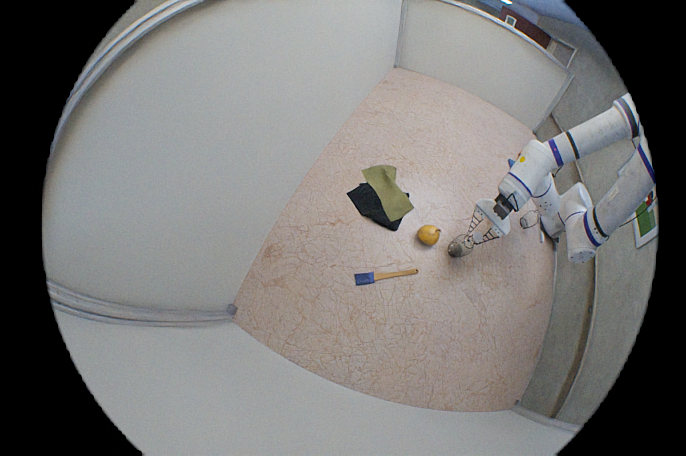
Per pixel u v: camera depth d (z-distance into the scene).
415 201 0.677
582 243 0.325
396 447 0.189
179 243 0.287
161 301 0.252
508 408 0.322
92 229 0.082
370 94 0.947
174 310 0.290
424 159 0.753
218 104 0.251
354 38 0.507
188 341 0.262
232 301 0.541
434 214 0.657
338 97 0.666
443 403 0.398
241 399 0.205
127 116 0.096
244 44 0.211
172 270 0.279
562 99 0.972
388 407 0.378
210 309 0.433
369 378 0.459
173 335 0.238
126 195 0.144
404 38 0.883
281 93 0.391
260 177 0.480
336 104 0.682
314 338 0.511
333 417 0.270
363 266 0.594
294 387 0.341
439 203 0.674
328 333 0.517
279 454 0.112
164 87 0.132
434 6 0.545
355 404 0.357
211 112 0.247
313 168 0.738
